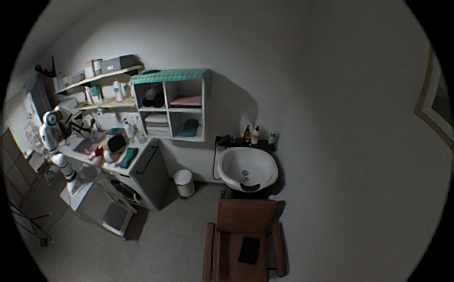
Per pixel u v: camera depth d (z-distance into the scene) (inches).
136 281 27.09
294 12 24.75
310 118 31.97
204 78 29.70
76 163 40.59
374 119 12.24
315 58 26.87
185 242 48.75
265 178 45.82
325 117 25.59
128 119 50.46
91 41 25.20
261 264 31.12
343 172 18.90
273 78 40.11
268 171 46.19
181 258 42.11
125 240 40.89
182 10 25.95
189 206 64.60
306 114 34.00
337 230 16.32
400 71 5.54
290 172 41.35
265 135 54.97
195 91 43.63
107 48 29.55
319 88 27.19
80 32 20.01
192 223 57.16
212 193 72.81
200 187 75.25
